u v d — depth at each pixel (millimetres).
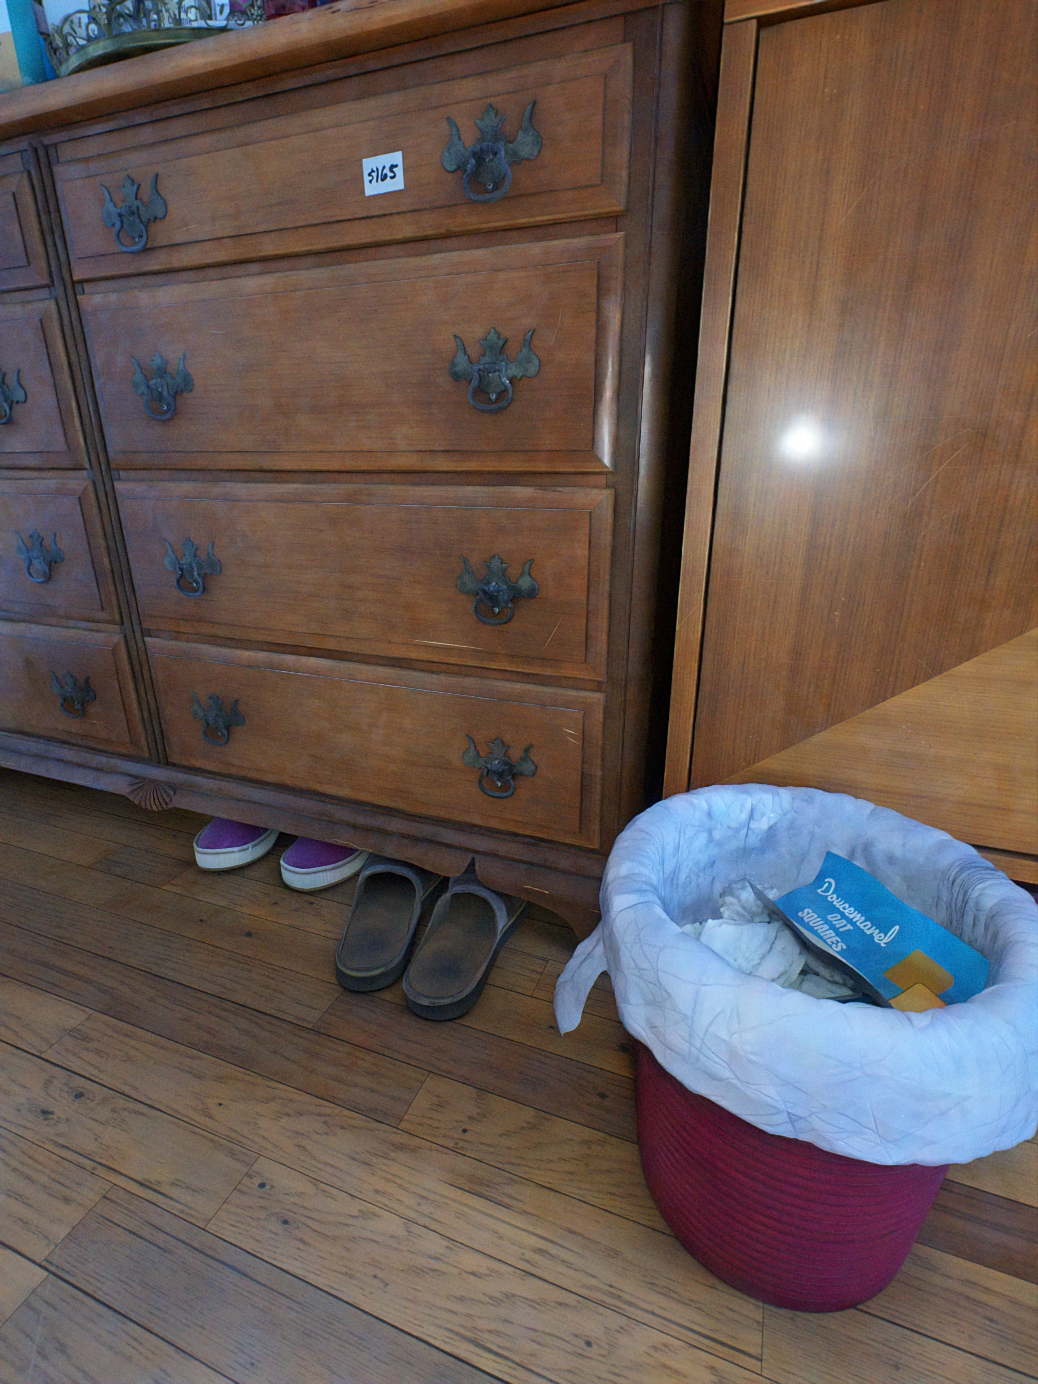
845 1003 416
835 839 518
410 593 677
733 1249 421
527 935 759
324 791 812
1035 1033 311
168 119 622
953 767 546
